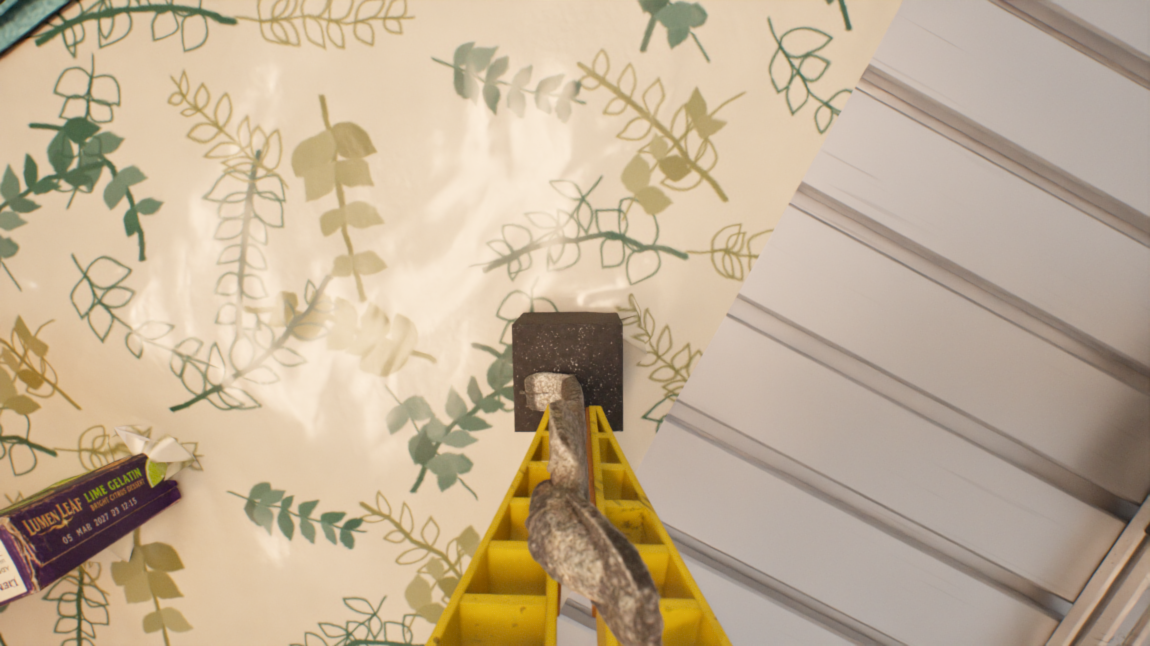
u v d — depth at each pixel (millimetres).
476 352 255
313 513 266
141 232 240
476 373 256
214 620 273
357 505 263
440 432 259
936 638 268
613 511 154
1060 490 258
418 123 244
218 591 271
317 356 252
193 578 270
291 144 245
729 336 253
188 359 246
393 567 269
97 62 244
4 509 237
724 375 255
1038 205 243
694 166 243
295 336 251
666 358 252
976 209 244
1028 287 247
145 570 269
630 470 167
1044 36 235
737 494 262
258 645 274
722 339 253
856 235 258
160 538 269
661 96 240
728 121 241
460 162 245
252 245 248
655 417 257
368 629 272
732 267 247
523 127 243
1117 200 243
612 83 240
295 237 249
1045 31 236
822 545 264
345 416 256
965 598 265
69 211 243
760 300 251
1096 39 238
